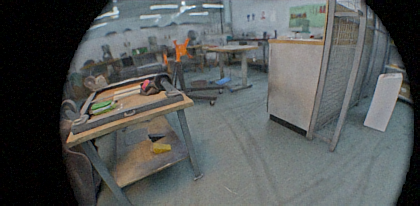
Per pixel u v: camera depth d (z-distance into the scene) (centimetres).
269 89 175.5
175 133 137.1
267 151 141.0
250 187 108.8
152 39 393.6
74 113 62.7
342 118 116.8
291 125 166.8
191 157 108.3
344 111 113.7
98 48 365.7
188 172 124.0
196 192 107.3
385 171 108.2
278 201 98.0
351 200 92.5
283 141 152.5
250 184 111.1
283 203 96.5
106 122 71.4
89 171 94.3
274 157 133.8
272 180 112.9
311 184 107.2
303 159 129.4
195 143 157.5
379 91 144.3
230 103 243.8
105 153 148.6
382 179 102.3
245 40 435.4
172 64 507.8
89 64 348.5
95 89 119.1
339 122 120.0
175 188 110.7
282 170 120.6
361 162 120.1
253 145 149.6
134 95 108.8
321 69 117.7
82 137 62.7
